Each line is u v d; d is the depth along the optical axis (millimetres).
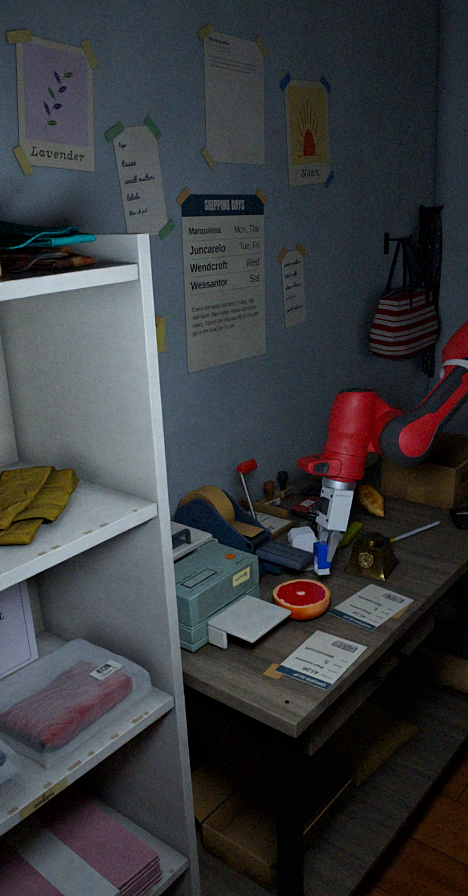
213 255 1724
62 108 1330
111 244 1045
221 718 2100
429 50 2361
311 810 1828
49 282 914
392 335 2258
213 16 1583
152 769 1373
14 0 1213
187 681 1295
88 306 1113
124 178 1475
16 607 1319
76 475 1255
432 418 1380
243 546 1577
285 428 2091
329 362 2212
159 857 1334
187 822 1355
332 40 1938
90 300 1107
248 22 1673
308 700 1206
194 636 1328
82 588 1343
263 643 1366
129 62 1430
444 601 2802
